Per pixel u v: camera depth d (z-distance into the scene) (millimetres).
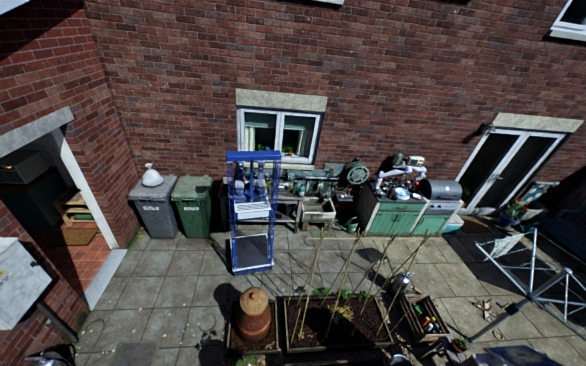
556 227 4740
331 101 3355
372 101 3412
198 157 3695
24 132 1925
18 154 3199
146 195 3165
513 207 4749
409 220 4153
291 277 3467
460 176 4510
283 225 4322
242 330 2504
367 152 3929
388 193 3840
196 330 2750
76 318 2568
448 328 3099
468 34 3002
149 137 3427
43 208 3386
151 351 2532
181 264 3434
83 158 2600
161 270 3320
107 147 2987
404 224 4206
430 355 2729
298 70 3073
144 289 3074
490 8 2854
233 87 3120
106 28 2627
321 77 3147
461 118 3717
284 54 2944
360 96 3351
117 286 3068
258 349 2596
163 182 3407
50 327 2247
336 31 2847
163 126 3345
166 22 2643
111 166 3082
